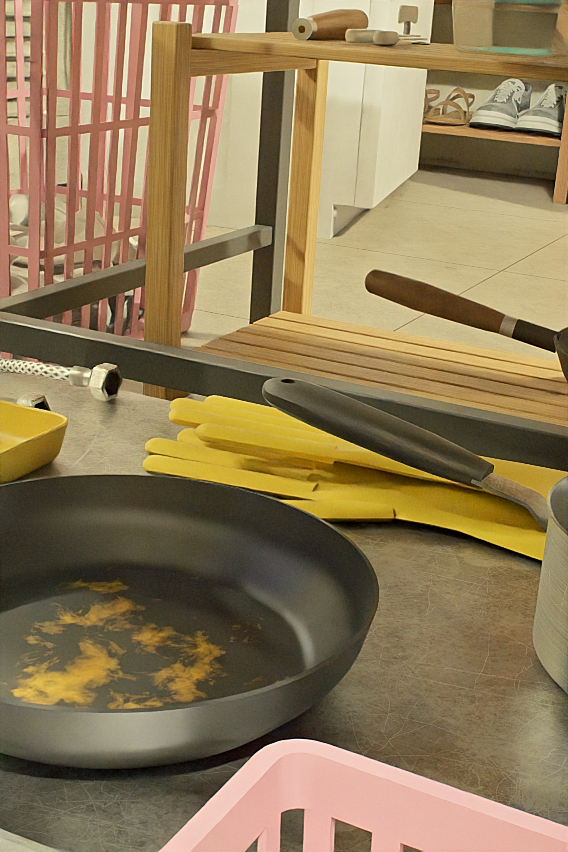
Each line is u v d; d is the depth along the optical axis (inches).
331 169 94.91
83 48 96.66
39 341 43.30
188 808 19.37
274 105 62.92
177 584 26.17
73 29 52.54
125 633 24.10
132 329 63.52
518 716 22.42
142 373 41.73
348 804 15.03
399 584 27.09
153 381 41.62
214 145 65.87
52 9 50.88
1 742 19.18
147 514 27.34
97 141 56.25
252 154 96.02
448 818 14.44
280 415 34.33
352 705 22.43
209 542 26.97
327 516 29.62
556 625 22.86
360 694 22.79
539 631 23.67
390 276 53.14
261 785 14.66
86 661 23.04
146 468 31.89
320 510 29.64
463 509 30.25
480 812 14.24
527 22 132.64
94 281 51.21
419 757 21.03
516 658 24.37
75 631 24.06
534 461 36.36
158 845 18.51
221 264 85.65
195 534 27.12
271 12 61.65
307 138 60.52
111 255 63.36
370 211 109.50
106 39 68.07
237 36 50.50
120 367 42.06
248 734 19.78
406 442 25.55
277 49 47.51
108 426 35.37
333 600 24.55
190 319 68.79
